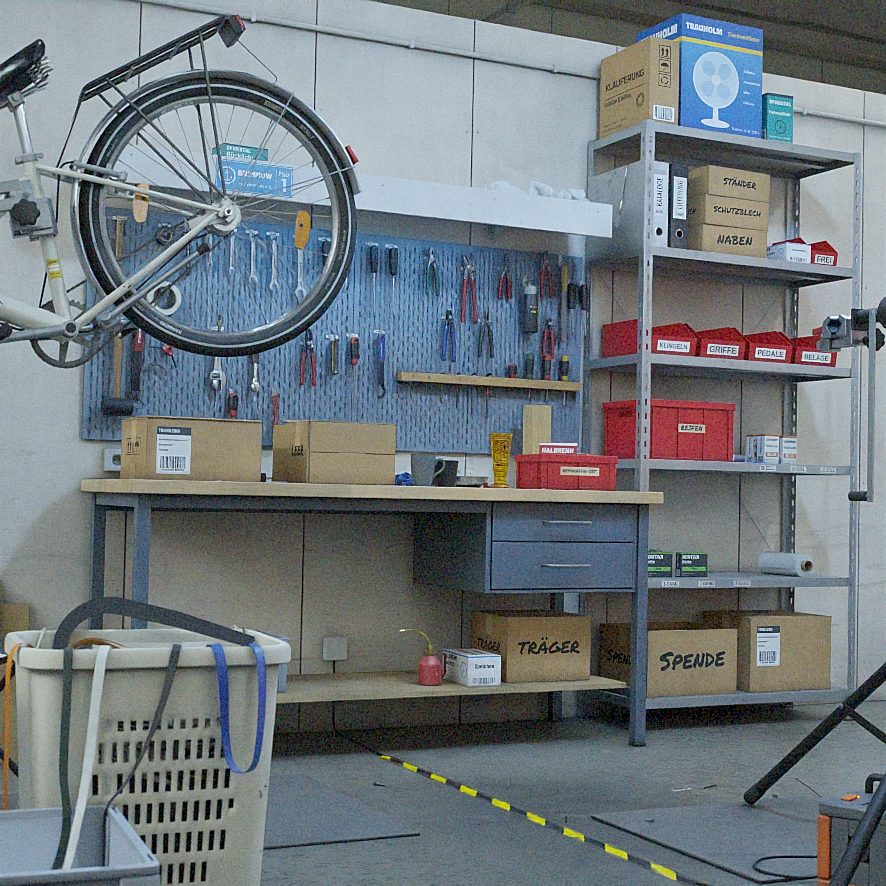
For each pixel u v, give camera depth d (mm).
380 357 5210
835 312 6183
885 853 3060
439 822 3745
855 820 3112
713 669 5420
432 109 5369
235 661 2426
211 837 2450
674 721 5540
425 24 5364
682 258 5359
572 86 5635
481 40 5464
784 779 4429
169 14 4942
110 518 4819
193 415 4933
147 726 2452
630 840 3593
